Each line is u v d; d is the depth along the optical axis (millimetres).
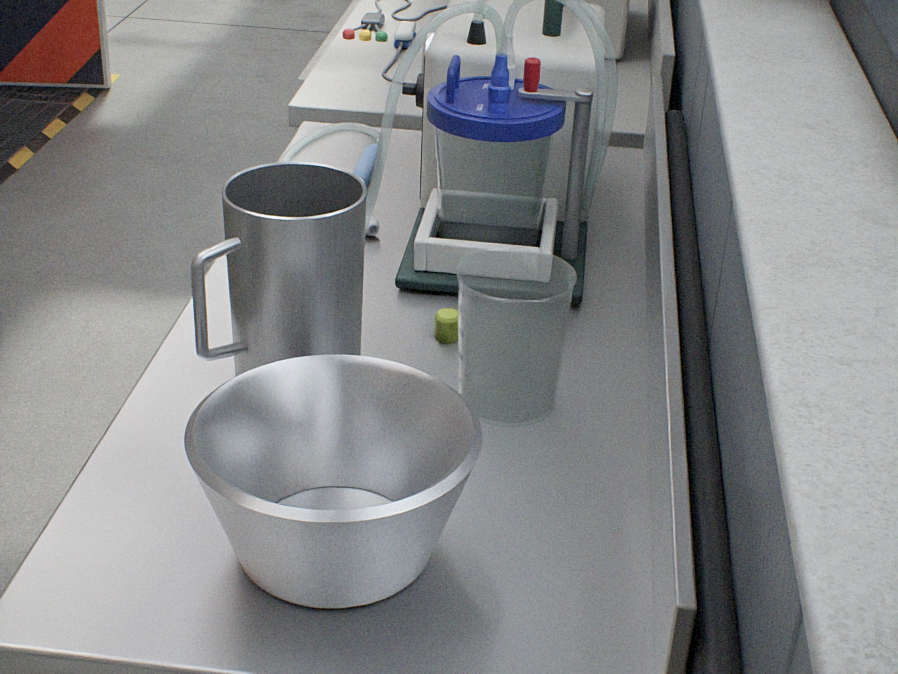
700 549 778
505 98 1136
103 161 3668
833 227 747
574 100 1160
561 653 795
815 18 1133
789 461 539
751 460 749
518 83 1214
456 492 793
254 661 778
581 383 1071
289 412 894
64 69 4130
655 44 1723
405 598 833
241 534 785
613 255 1284
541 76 1241
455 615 821
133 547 866
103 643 787
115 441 972
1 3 4023
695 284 1083
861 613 458
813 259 709
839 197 786
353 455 908
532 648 797
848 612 459
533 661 788
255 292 965
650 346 1088
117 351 2764
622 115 1639
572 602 836
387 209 1359
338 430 906
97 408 2570
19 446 2447
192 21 4885
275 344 982
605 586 850
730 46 1050
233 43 4668
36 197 3437
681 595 709
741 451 790
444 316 1111
